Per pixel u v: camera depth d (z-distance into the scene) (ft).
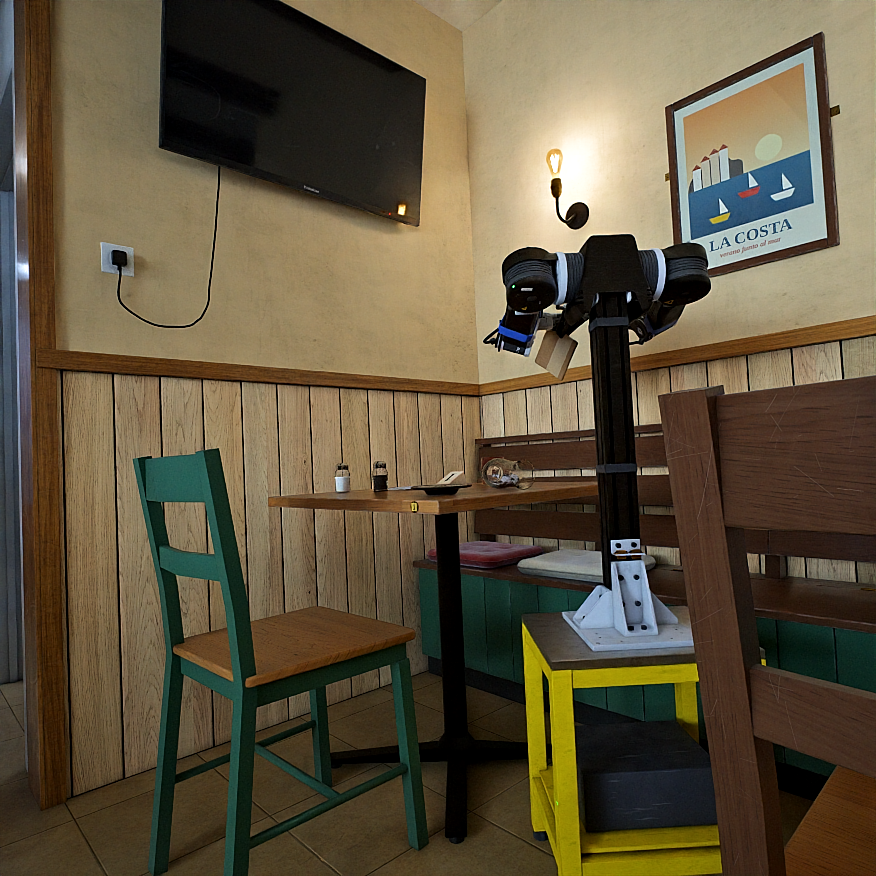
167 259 5.796
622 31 6.965
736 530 1.295
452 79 8.680
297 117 6.431
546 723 6.037
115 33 5.585
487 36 8.512
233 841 3.284
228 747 5.819
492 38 8.443
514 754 5.236
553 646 3.549
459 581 5.334
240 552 6.125
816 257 5.540
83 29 5.401
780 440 1.159
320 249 6.986
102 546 5.275
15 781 5.324
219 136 5.891
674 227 6.455
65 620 5.053
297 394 6.675
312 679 3.720
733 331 6.090
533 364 7.965
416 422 7.839
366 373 7.334
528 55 7.978
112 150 5.513
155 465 3.809
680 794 3.474
